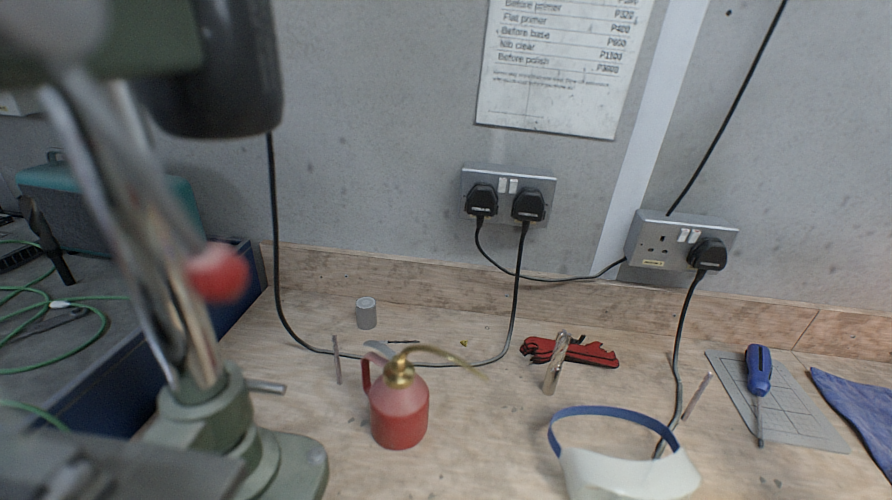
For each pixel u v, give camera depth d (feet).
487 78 1.840
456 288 2.405
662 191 2.021
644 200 2.056
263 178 2.259
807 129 1.797
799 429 1.847
